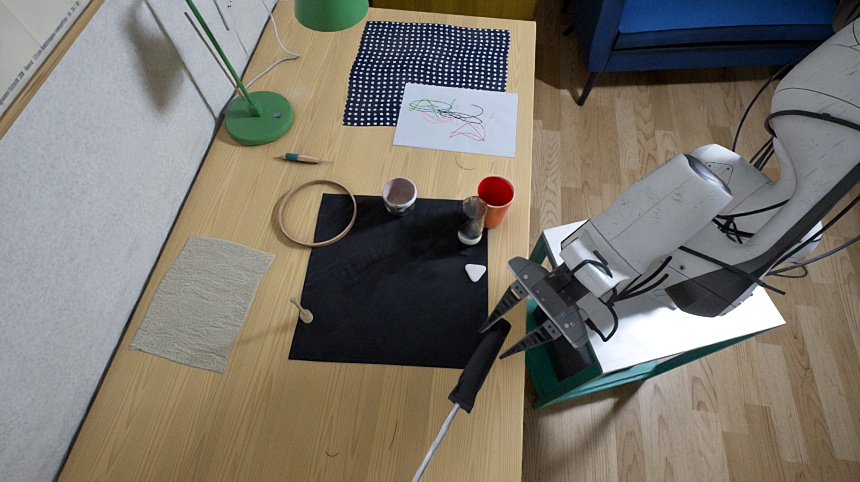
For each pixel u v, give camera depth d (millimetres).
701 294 514
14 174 624
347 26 775
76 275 747
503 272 915
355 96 1146
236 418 786
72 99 700
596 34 1972
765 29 1982
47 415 723
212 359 833
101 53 744
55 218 695
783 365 1705
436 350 839
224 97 1129
